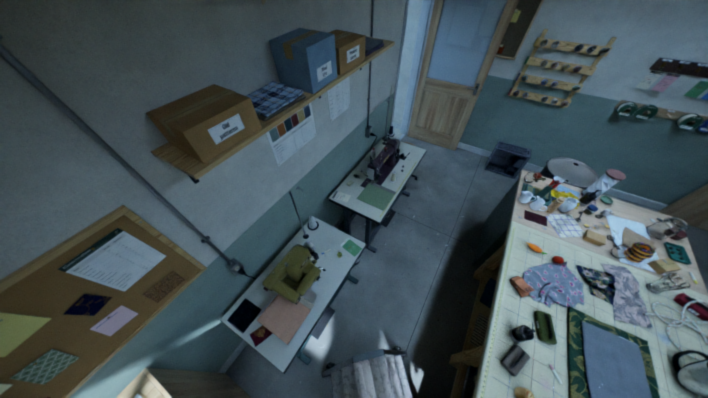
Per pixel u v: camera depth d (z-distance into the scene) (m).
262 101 1.027
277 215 1.698
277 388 1.869
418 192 3.226
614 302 1.438
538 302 1.450
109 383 1.095
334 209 2.578
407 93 3.583
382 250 2.653
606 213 1.856
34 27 0.559
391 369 1.515
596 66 2.445
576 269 1.588
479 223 2.891
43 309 0.773
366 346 2.051
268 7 1.022
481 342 1.809
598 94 2.581
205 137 0.776
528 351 1.285
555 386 1.189
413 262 2.558
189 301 1.309
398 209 3.034
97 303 0.895
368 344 2.061
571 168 2.479
